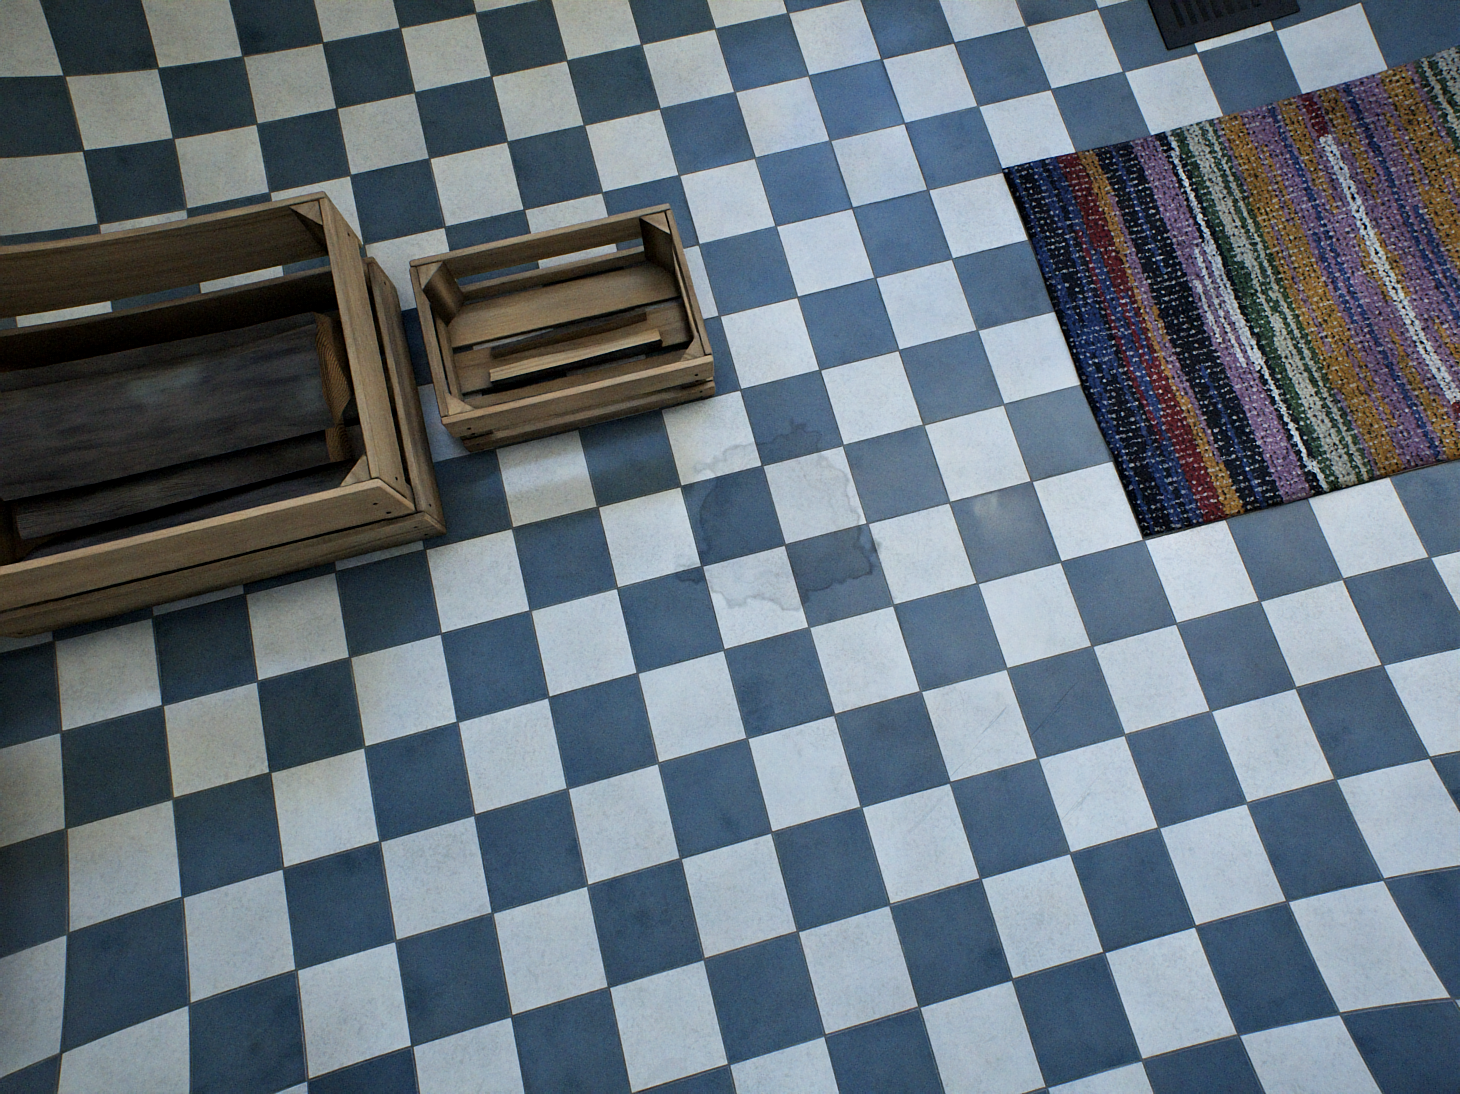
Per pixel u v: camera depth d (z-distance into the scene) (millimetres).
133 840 930
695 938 912
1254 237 1104
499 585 996
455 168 1120
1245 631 992
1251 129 1139
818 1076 884
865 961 909
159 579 915
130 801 939
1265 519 1023
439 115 1137
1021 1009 900
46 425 919
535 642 981
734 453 1035
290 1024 891
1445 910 929
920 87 1154
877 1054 889
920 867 930
